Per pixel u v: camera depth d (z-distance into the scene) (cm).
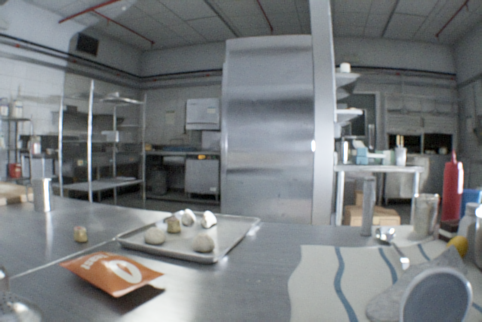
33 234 53.7
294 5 422.2
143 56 661.8
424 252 48.5
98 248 52.4
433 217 59.1
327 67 192.0
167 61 644.3
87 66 479.3
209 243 55.0
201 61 622.2
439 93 491.0
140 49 638.0
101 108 537.5
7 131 322.0
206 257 48.0
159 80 644.0
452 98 446.9
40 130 388.7
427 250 49.2
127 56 605.1
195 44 625.3
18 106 315.3
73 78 453.5
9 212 67.7
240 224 76.4
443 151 446.1
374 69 528.1
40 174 390.5
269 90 203.2
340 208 204.0
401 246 53.8
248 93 207.1
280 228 73.9
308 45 194.9
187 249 55.9
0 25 270.9
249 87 206.8
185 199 558.3
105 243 55.9
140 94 664.8
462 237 40.3
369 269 44.5
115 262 38.2
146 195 584.5
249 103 207.1
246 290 39.8
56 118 409.9
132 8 417.8
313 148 196.5
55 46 398.7
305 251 55.8
